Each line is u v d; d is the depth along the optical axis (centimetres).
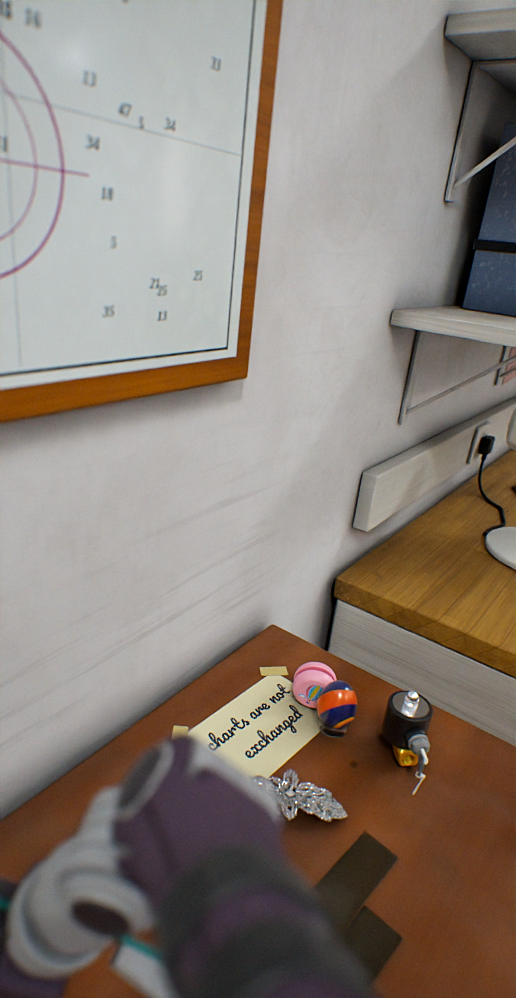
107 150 40.0
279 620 90.5
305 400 75.6
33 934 25.9
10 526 46.2
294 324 68.2
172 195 45.5
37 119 35.7
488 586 101.4
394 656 97.0
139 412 53.2
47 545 49.7
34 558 49.0
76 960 25.7
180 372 52.5
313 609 99.7
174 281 48.5
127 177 41.9
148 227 44.7
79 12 35.6
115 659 61.8
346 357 80.5
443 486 137.7
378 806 59.2
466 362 121.9
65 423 47.2
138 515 57.5
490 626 90.4
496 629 89.8
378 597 95.7
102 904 21.2
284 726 67.6
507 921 50.1
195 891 15.4
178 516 62.5
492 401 147.9
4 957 26.7
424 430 114.9
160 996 26.9
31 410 41.8
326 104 60.1
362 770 63.1
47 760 58.4
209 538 68.4
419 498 126.2
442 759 65.5
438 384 112.8
